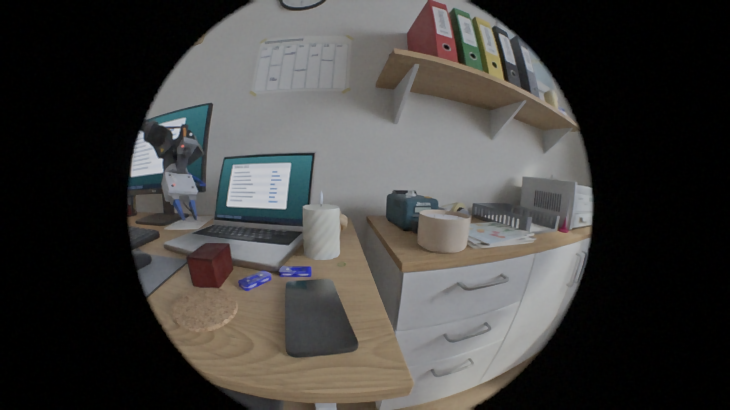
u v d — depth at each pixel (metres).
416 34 0.663
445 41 0.527
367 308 0.256
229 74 0.710
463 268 0.430
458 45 0.558
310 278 0.331
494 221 0.729
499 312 0.479
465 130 0.880
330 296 0.267
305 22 0.709
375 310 0.252
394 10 0.739
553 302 0.538
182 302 0.191
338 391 0.126
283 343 0.179
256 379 0.123
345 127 0.820
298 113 0.788
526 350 0.575
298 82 0.764
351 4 0.712
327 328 0.201
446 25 0.515
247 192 0.572
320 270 0.363
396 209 0.678
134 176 0.506
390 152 0.857
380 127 0.836
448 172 0.901
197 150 0.364
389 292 0.501
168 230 0.482
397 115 0.792
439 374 0.457
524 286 0.479
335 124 0.814
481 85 0.625
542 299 0.514
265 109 0.767
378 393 0.130
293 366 0.149
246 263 0.335
